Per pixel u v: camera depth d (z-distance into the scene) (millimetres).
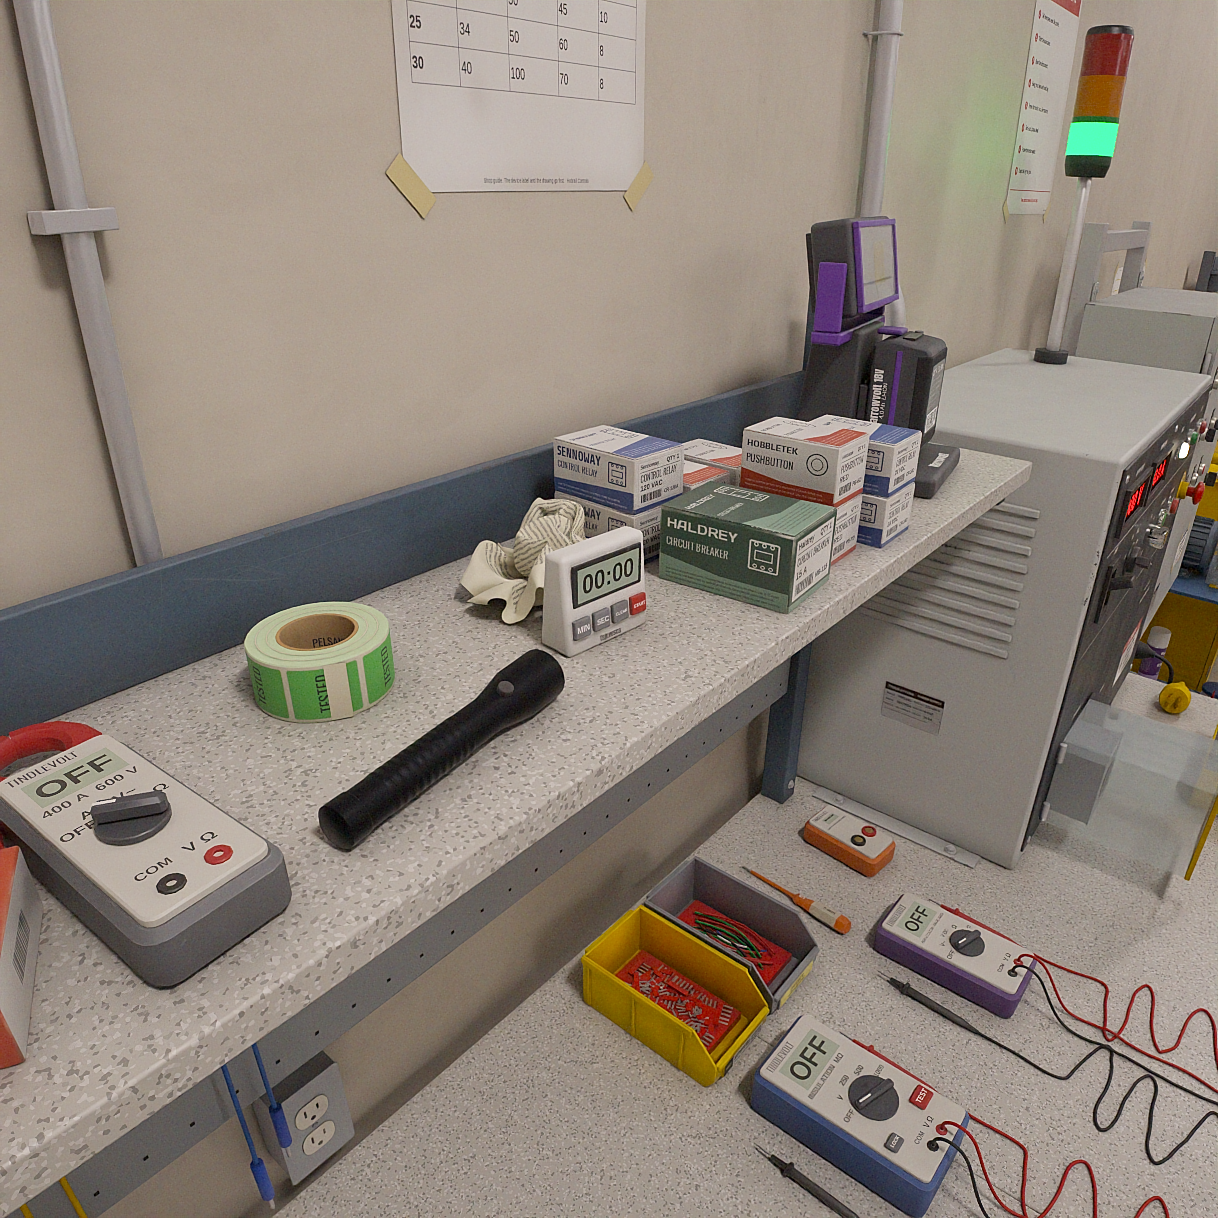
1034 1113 886
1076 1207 796
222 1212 784
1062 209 1834
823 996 1028
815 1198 813
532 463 744
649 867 1235
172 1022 315
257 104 530
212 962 341
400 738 483
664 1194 818
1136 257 2143
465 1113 893
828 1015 1003
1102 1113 883
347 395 644
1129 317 1760
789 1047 901
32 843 362
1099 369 1442
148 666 534
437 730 447
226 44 504
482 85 650
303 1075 763
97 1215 601
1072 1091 907
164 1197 725
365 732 488
